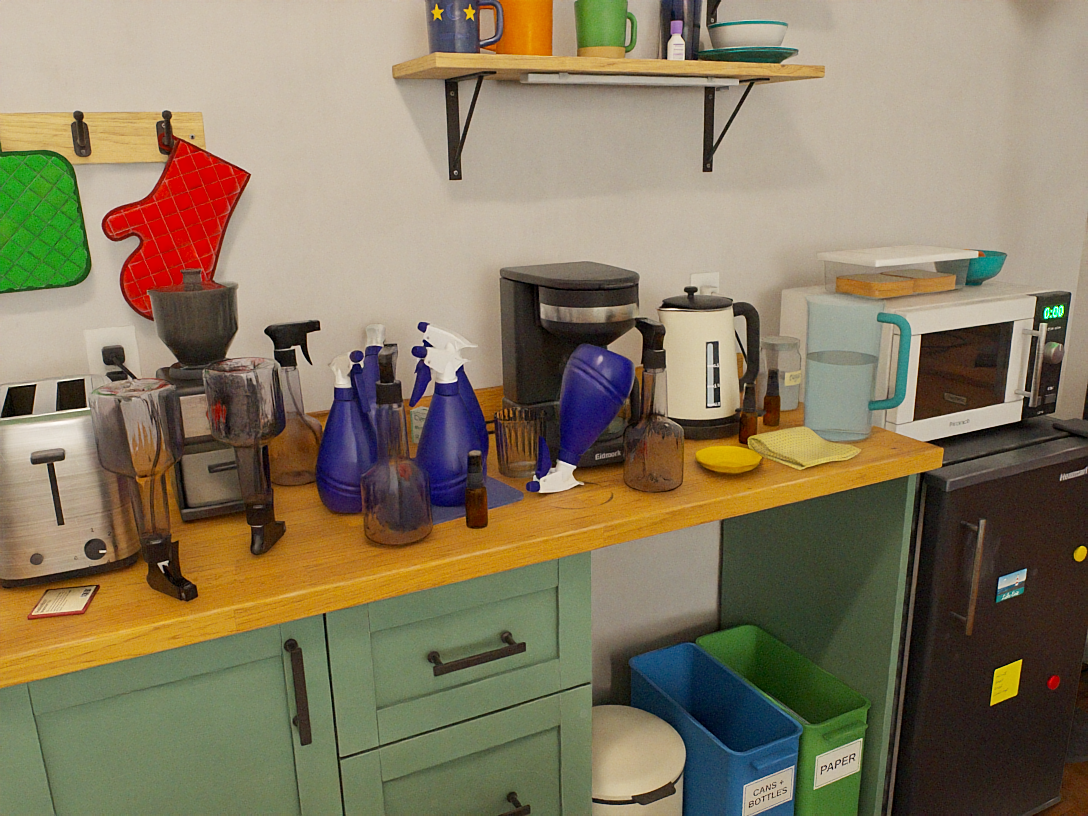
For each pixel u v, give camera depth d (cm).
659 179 171.3
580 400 125.3
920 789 166.3
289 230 143.0
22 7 120.3
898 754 167.3
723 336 149.4
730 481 131.7
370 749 113.2
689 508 123.4
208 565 107.7
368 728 111.9
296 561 108.4
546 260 164.7
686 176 173.8
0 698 91.5
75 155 125.9
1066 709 183.1
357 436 119.3
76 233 126.4
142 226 129.2
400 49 144.0
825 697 174.4
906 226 203.1
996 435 169.6
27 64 122.1
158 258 131.2
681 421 151.4
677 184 173.3
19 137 122.4
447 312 158.4
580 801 130.8
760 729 167.7
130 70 127.8
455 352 133.3
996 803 179.6
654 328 123.3
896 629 157.2
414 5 143.4
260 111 136.9
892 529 153.9
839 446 141.3
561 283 131.6
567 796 129.5
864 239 198.3
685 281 179.6
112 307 134.2
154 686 99.3
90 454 101.6
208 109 133.6
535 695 122.5
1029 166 216.8
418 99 147.2
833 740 157.5
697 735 159.8
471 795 122.6
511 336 145.5
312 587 101.7
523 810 121.7
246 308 142.9
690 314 148.0
